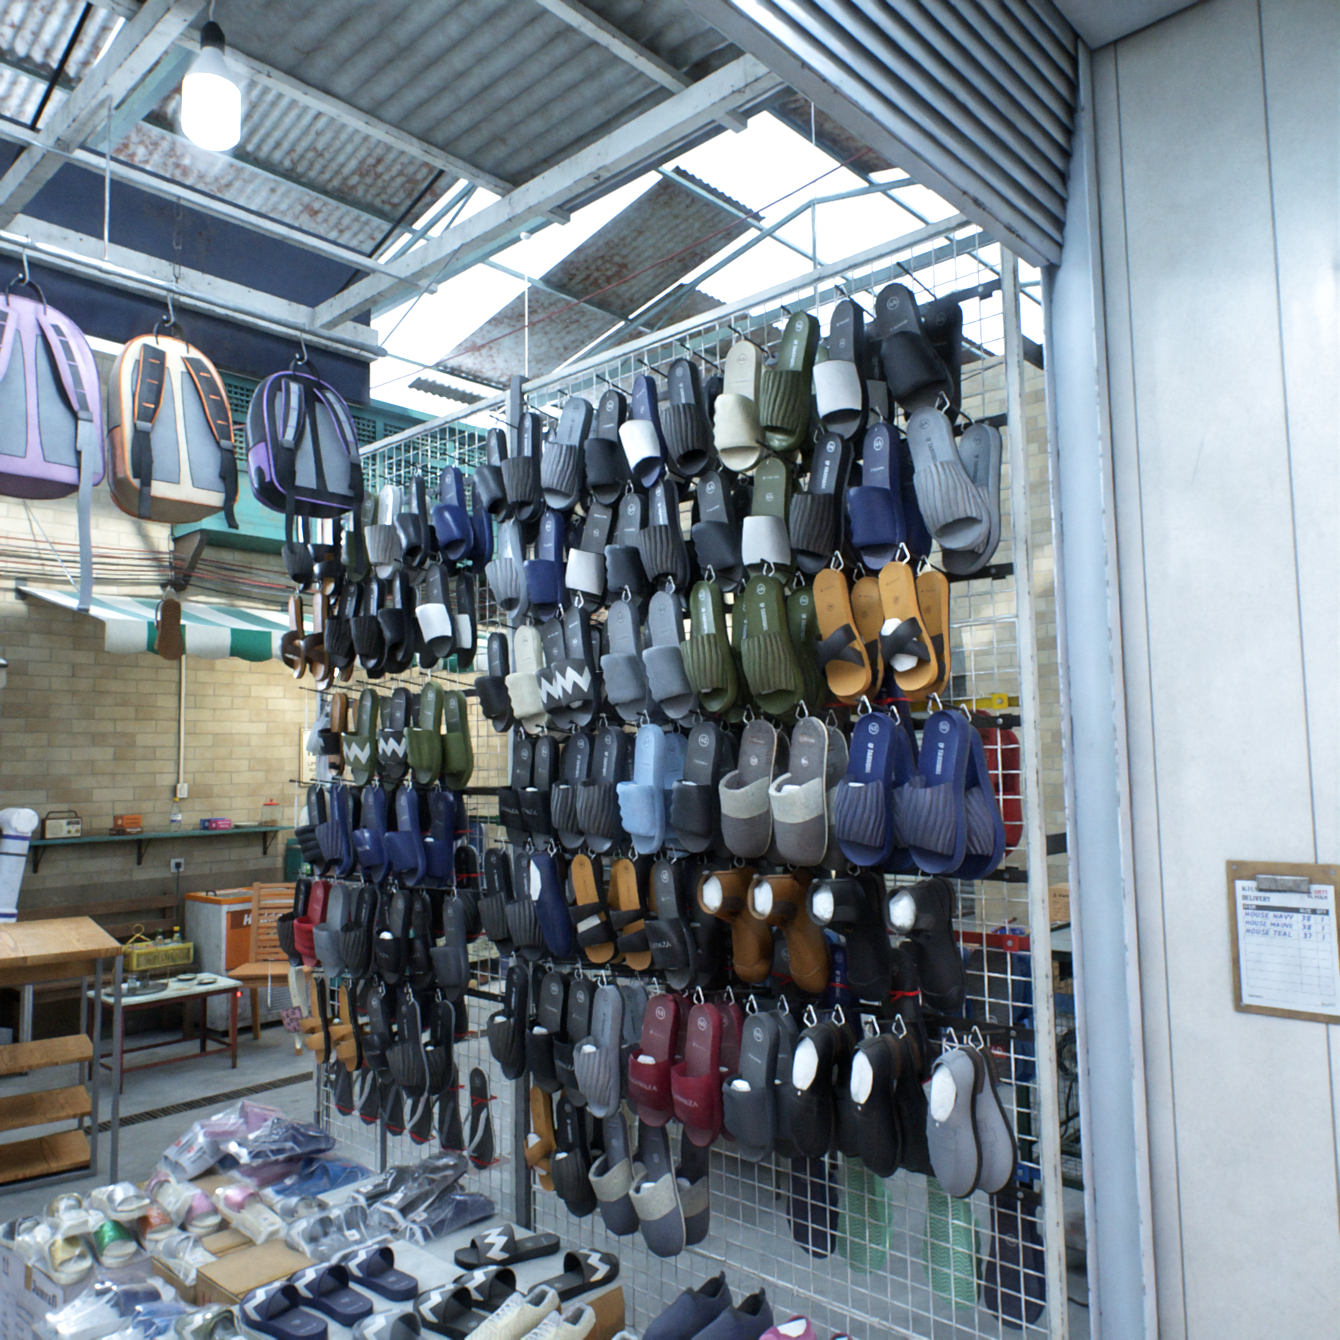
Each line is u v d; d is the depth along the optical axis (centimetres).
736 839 219.7
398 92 273.5
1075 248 207.9
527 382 318.9
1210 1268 186.6
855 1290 327.0
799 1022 233.9
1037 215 200.8
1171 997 193.0
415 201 350.5
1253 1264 182.1
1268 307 187.5
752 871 229.3
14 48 520.3
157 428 248.0
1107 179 207.9
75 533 659.7
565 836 265.4
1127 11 198.5
